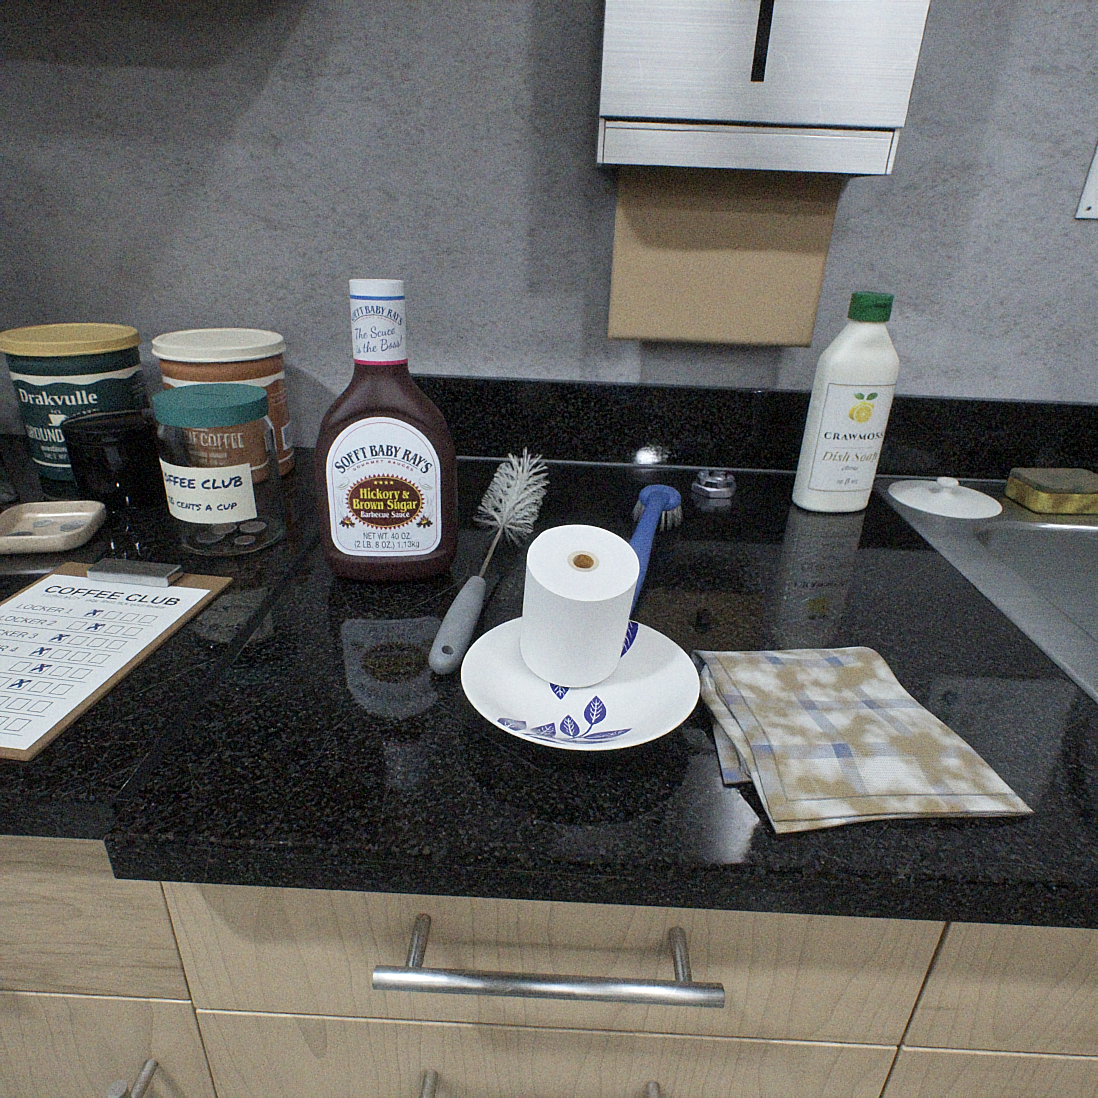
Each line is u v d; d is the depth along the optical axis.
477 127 0.800
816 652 0.533
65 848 0.444
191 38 0.773
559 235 0.843
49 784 0.406
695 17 0.654
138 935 0.475
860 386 0.749
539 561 0.454
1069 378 0.893
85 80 0.792
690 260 0.806
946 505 0.828
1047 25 0.747
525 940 0.447
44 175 0.833
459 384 0.897
